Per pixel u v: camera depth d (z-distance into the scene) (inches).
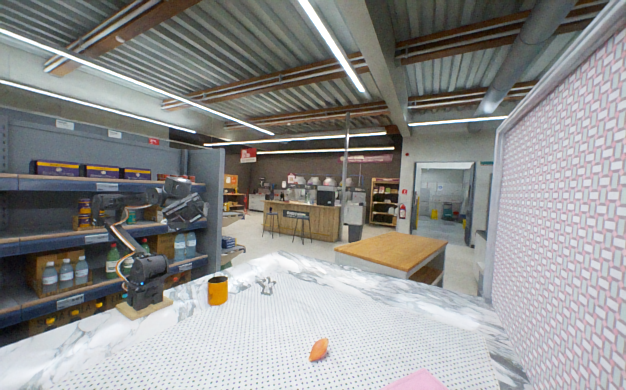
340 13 114.75
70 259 61.00
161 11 104.54
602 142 15.34
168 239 84.87
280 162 442.42
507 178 36.13
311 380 21.77
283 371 22.65
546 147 23.49
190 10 117.71
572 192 18.33
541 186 23.94
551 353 19.56
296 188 390.20
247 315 31.99
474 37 115.65
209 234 94.10
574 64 18.69
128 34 122.63
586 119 17.26
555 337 19.14
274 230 254.87
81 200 60.74
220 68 176.22
